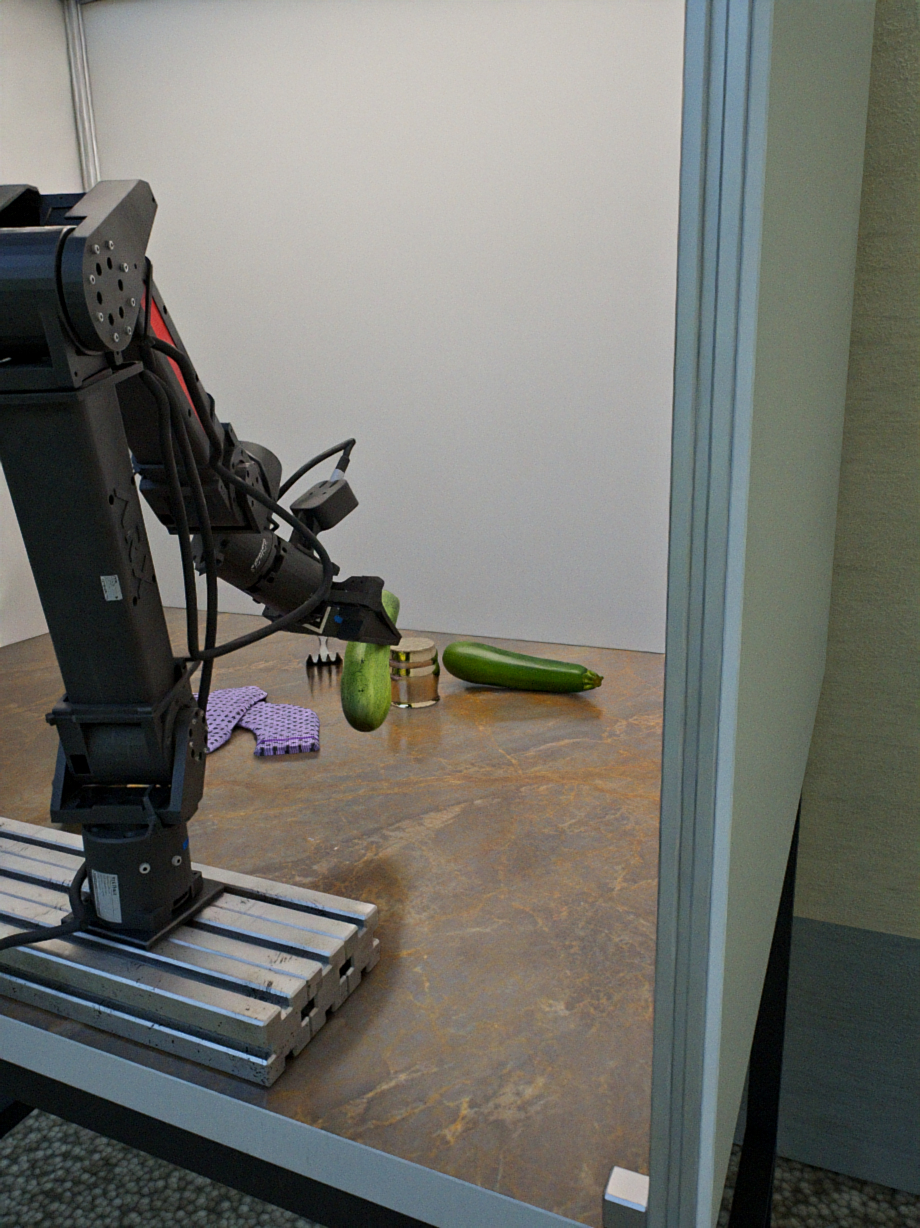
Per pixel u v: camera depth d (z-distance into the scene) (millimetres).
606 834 738
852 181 797
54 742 965
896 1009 1369
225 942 536
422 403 1288
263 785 846
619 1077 479
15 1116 1371
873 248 1147
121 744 536
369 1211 464
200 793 566
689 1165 366
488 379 1239
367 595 751
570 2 1087
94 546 479
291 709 1024
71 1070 523
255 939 545
